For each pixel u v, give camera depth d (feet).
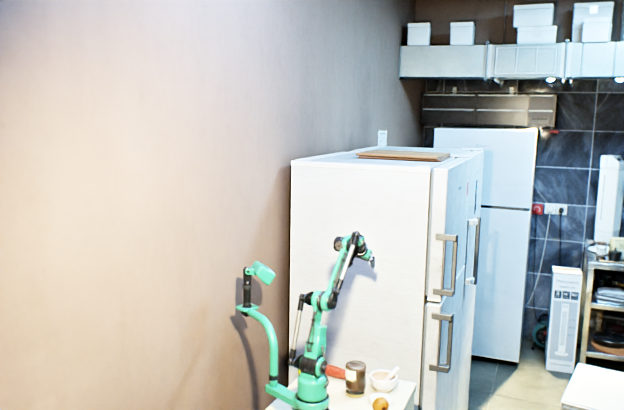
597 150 15.575
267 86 7.691
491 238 14.694
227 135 6.839
